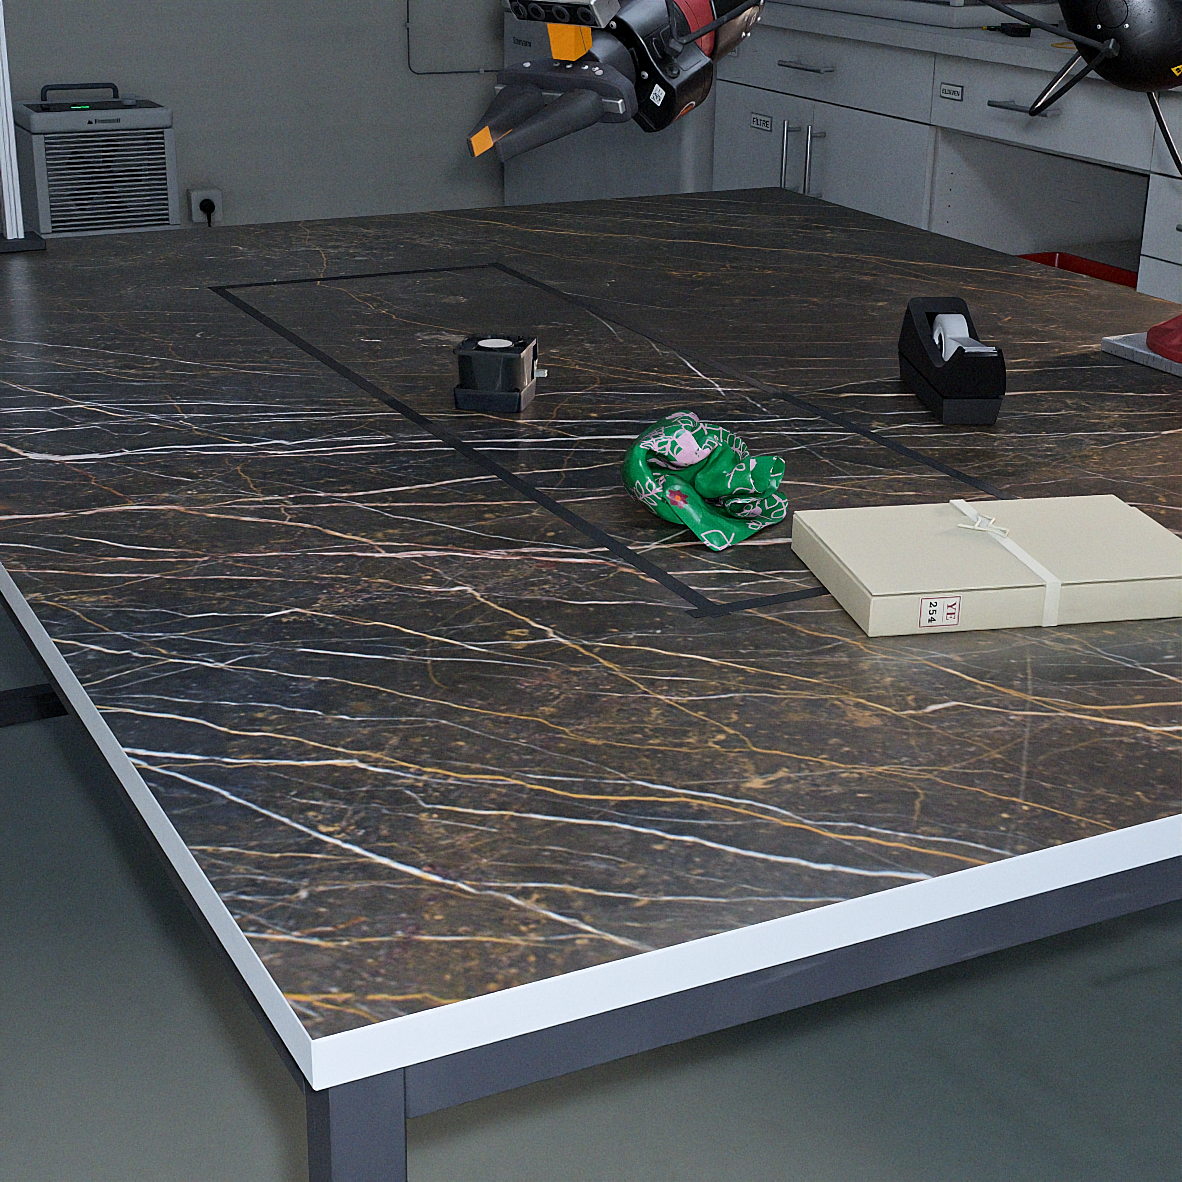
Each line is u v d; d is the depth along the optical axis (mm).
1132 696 1133
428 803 993
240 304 2030
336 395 1710
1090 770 1041
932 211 3902
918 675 1156
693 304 2067
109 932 2361
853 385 1770
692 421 1421
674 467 1414
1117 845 982
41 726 2898
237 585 1275
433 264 2237
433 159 5542
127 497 1439
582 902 903
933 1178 1953
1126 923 2420
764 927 891
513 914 892
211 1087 2074
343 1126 831
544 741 1063
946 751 1060
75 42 4992
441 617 1229
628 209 2588
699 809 992
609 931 880
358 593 1266
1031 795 1013
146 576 1288
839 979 938
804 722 1092
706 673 1154
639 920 889
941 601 1209
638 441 1445
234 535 1366
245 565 1310
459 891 911
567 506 1437
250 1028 2176
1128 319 2034
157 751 1044
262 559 1322
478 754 1047
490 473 1508
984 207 3953
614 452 1565
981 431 1638
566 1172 1951
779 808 994
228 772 1022
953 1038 2181
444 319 1984
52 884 2466
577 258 2282
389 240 2364
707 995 902
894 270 2248
